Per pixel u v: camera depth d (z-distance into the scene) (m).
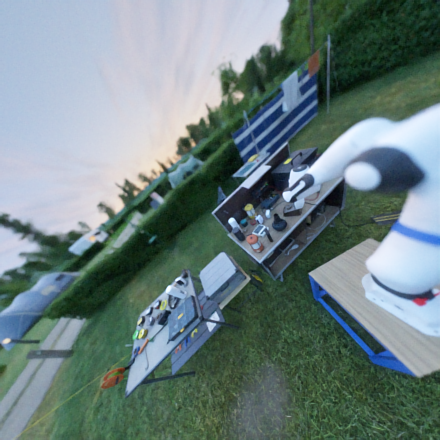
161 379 0.939
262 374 0.932
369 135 0.271
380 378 0.675
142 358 0.874
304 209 0.886
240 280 1.054
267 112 2.808
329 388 0.742
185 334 0.805
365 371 0.713
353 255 0.632
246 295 1.385
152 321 1.027
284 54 33.251
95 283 2.994
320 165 0.401
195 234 3.096
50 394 2.249
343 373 0.748
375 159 0.224
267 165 1.089
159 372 1.384
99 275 2.930
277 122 3.018
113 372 0.827
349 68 3.002
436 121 0.195
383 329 0.449
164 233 3.265
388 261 0.317
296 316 1.034
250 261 1.617
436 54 2.218
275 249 0.859
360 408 0.653
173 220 3.232
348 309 0.526
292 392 0.807
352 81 3.096
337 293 0.576
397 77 2.433
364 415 0.638
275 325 1.074
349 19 2.579
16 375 3.786
